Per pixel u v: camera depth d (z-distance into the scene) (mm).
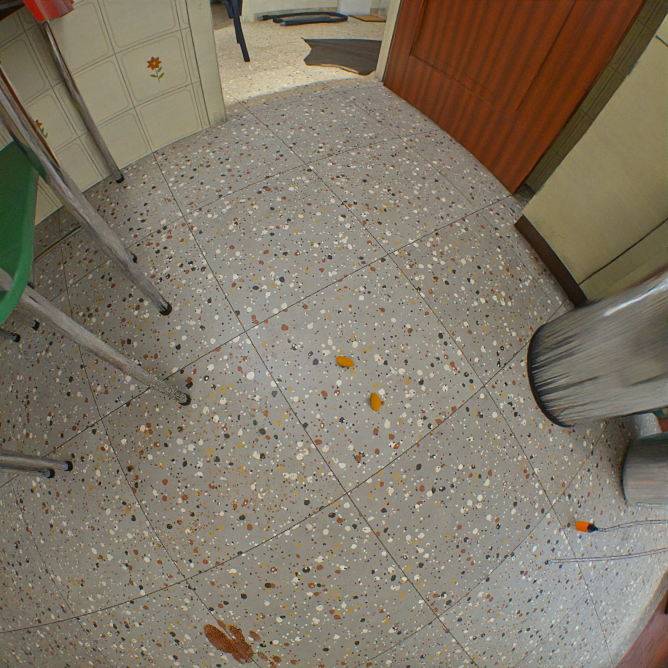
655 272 296
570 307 737
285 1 1373
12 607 330
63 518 469
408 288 705
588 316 471
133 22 399
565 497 553
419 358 651
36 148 191
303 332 653
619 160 363
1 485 460
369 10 1634
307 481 556
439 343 665
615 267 507
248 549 502
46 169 220
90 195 763
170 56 560
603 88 416
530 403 631
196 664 385
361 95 1011
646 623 340
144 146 790
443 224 784
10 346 584
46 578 400
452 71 745
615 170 386
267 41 1243
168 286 669
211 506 525
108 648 361
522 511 544
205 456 556
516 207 852
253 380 613
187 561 480
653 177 306
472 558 508
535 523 533
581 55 343
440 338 669
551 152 736
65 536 454
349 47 1244
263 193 776
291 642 431
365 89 1036
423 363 647
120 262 429
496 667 389
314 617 457
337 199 783
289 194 779
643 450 508
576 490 559
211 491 535
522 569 493
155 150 832
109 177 791
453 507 548
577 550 500
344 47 1239
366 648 431
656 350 292
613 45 245
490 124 766
